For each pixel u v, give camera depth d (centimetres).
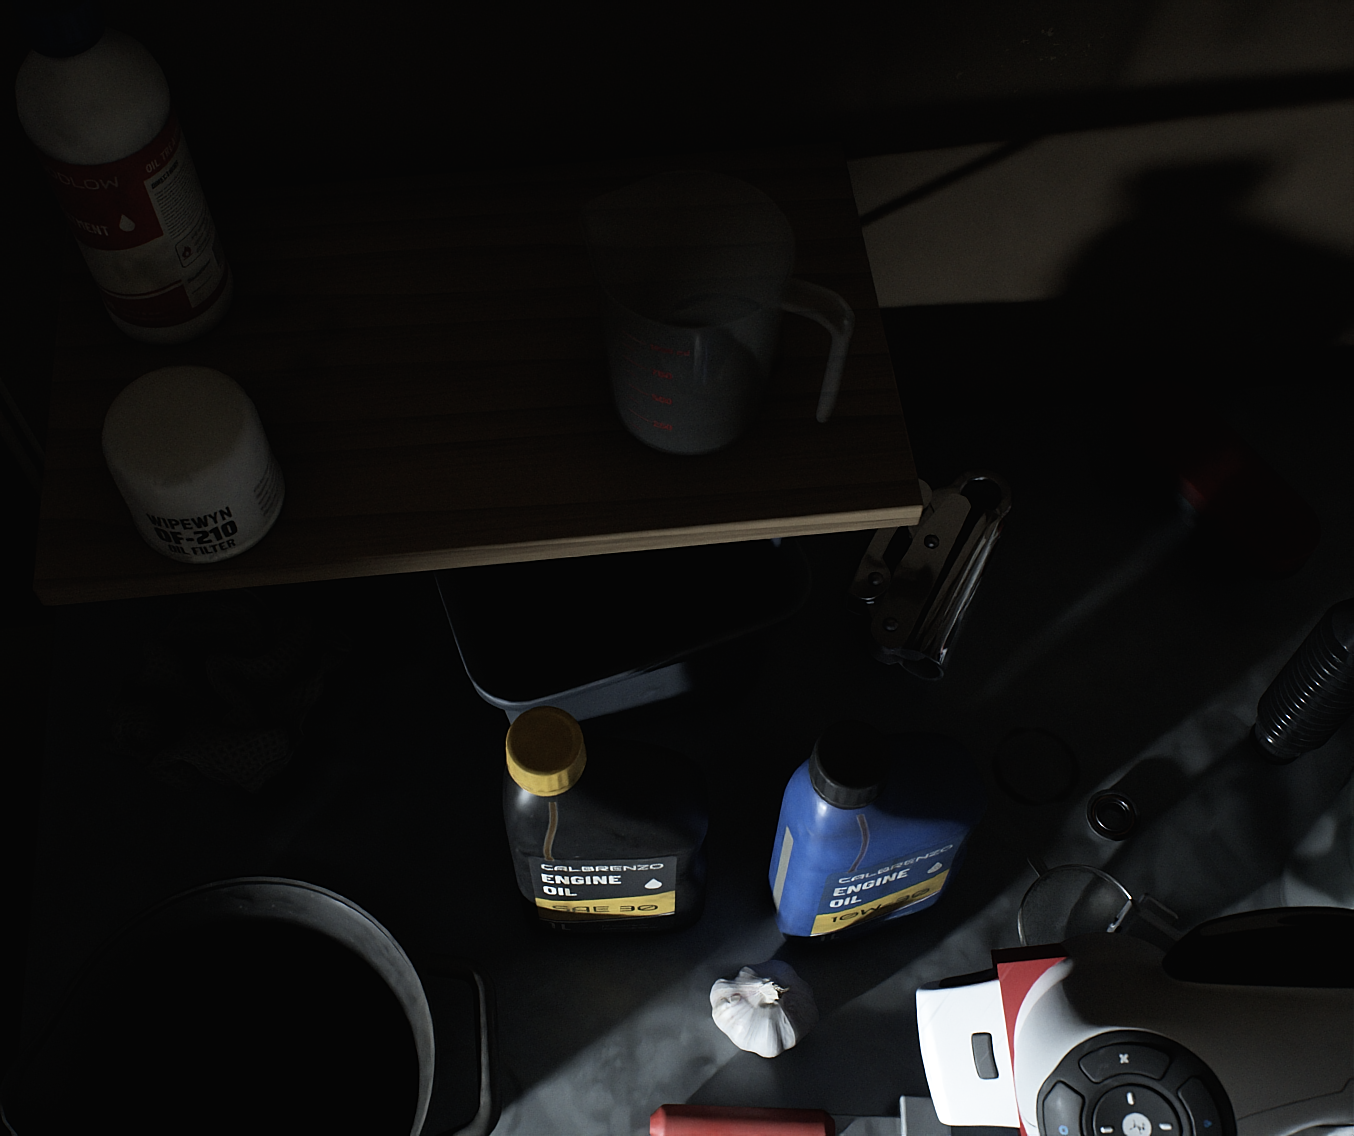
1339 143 98.4
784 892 93.4
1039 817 103.4
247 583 80.1
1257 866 101.8
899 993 97.7
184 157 77.6
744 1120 91.7
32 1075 88.8
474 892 100.8
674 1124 91.5
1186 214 102.6
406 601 111.1
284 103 86.5
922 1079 95.2
